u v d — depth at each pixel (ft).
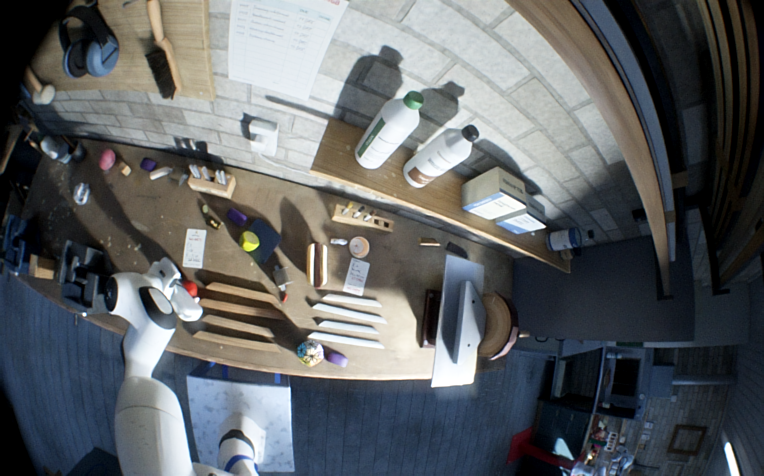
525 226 2.146
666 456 3.761
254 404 2.046
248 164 2.108
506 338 2.546
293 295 2.337
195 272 1.810
